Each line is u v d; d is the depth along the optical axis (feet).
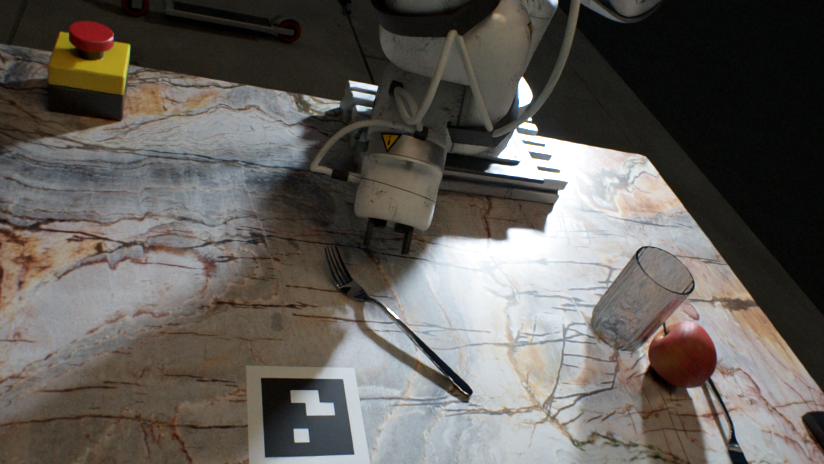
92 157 1.964
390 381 1.749
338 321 1.839
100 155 1.983
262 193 2.124
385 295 1.982
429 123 1.871
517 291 2.222
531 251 2.425
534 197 2.666
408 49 1.644
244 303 1.765
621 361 2.147
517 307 2.161
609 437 1.880
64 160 1.913
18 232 1.666
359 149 1.930
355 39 9.203
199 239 1.877
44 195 1.788
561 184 2.650
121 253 1.738
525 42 1.658
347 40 9.056
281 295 1.833
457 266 2.206
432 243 2.249
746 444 2.066
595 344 2.164
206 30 7.884
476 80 1.692
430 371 1.824
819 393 2.418
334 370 1.709
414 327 1.927
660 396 2.089
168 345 1.585
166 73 2.428
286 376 1.642
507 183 2.601
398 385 1.748
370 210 1.867
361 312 1.895
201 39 7.687
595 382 2.029
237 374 1.596
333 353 1.749
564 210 2.728
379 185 1.870
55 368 1.436
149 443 1.391
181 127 2.224
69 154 1.938
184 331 1.631
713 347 2.063
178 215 1.917
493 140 1.852
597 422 1.907
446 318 2.003
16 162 1.839
